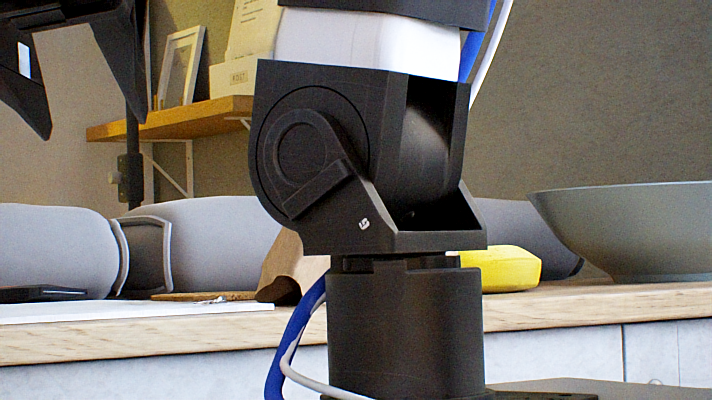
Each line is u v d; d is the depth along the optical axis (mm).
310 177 573
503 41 2278
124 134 2994
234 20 2858
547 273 1656
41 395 879
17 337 860
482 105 2324
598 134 2100
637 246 1358
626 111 2052
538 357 1083
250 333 942
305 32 583
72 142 3191
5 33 818
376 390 566
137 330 901
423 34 586
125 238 1386
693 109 1946
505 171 2277
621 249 1370
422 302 565
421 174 592
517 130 2251
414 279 565
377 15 569
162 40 3292
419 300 565
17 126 3126
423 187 597
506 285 1182
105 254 1361
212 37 3090
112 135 3030
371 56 567
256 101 595
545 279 1667
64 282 1342
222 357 944
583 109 2126
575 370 1101
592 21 2109
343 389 576
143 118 824
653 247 1354
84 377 894
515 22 2254
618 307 1111
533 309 1067
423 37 586
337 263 600
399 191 583
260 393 958
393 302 565
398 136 574
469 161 2353
